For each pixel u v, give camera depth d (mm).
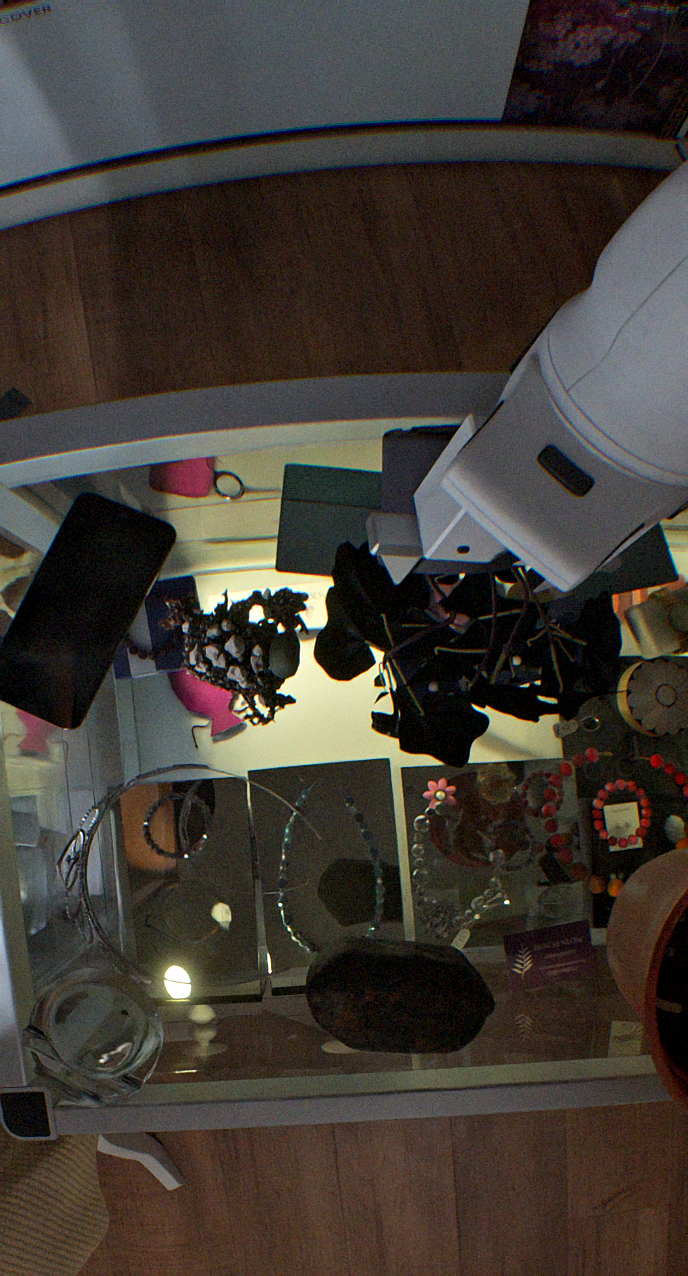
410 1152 1622
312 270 1256
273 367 1315
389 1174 1637
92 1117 693
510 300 1230
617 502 299
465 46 748
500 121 1024
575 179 1134
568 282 1204
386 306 1262
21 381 1361
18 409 1374
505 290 1225
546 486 300
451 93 871
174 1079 1638
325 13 689
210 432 563
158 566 585
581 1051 1543
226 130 975
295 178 1203
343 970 588
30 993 712
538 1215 1625
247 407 555
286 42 756
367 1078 692
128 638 833
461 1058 1571
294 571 580
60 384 1358
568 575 312
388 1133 1618
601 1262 1634
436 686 809
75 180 1154
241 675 574
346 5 671
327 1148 1638
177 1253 1723
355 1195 1654
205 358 1322
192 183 1213
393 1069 1589
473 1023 601
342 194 1204
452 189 1176
